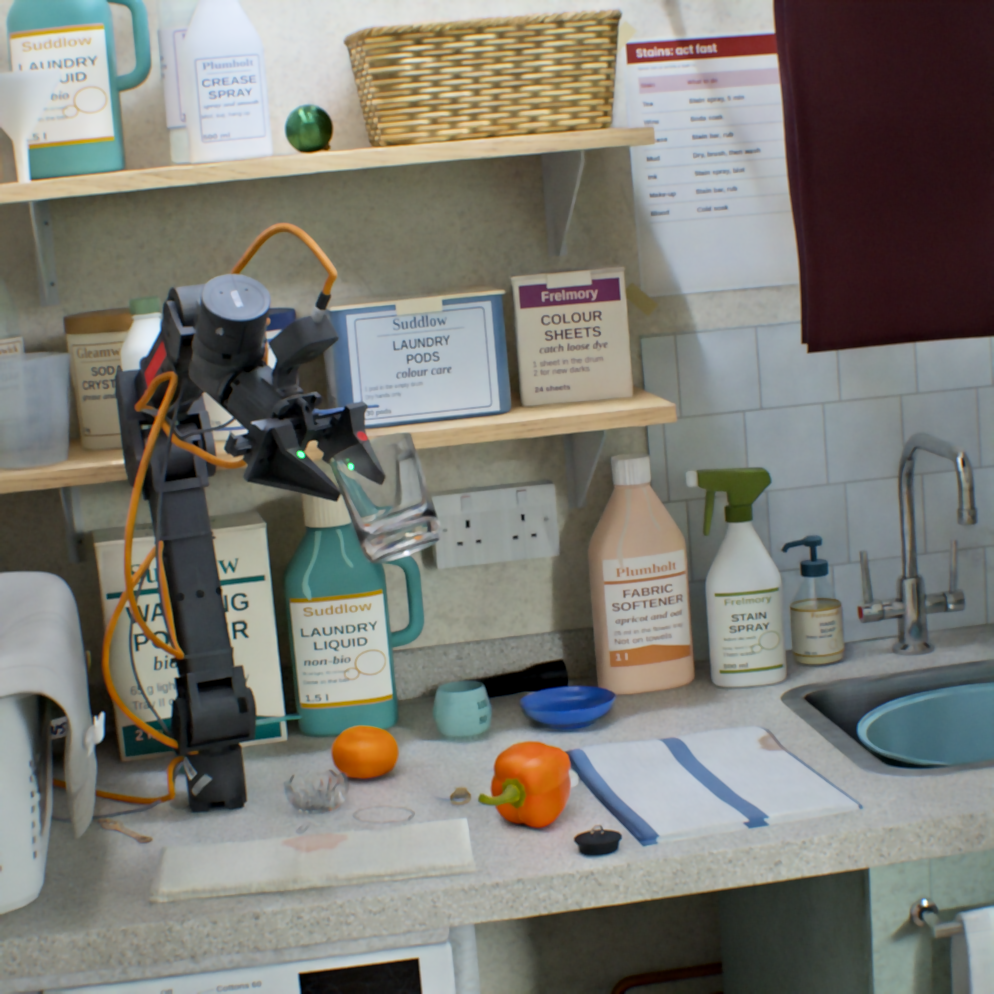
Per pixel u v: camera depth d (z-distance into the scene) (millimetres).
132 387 2253
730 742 2319
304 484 1934
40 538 2562
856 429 2695
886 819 2051
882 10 2187
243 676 2235
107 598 2438
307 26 2523
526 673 2618
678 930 2764
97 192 2269
